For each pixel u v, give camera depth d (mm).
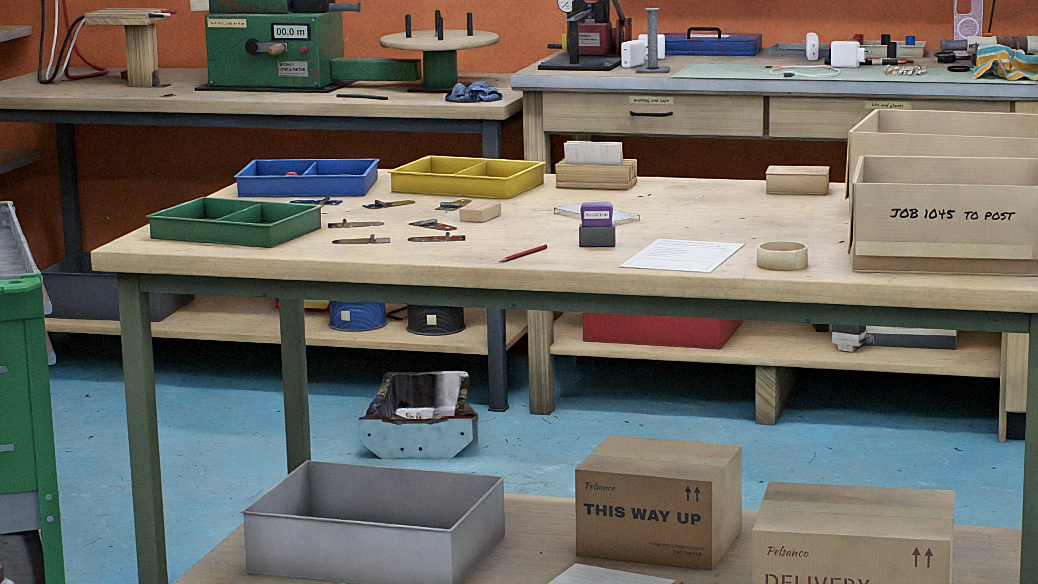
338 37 5683
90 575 4422
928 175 3463
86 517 4773
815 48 5342
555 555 3948
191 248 3555
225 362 6021
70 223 6246
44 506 3760
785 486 3688
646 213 3756
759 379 5317
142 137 6208
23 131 6307
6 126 6319
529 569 3882
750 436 5252
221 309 5920
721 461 3924
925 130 3864
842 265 3333
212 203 3772
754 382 5713
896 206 3244
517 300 3405
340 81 5702
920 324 3239
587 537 3924
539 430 5337
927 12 5524
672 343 5395
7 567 4266
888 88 4996
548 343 5413
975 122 3831
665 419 5405
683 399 5573
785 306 3289
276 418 5484
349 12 5947
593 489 3897
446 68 5531
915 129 3870
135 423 3642
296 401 4333
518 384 5743
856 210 3257
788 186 3893
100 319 5831
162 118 5561
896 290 3204
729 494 3945
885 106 5027
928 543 3422
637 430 5320
